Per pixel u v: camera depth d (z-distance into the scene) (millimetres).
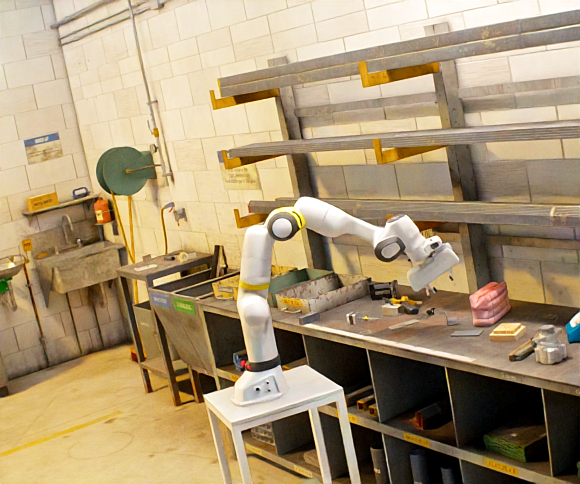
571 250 3524
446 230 4114
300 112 4780
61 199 7500
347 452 3469
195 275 5939
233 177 5588
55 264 7014
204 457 5053
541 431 3154
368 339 3590
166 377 6594
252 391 3458
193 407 5900
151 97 6261
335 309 4126
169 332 5819
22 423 6199
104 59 6768
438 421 3577
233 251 5841
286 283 4685
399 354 3460
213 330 4832
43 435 5884
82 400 6471
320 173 4821
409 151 3685
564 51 3300
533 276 3732
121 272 6170
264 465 4795
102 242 7586
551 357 2907
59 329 7539
